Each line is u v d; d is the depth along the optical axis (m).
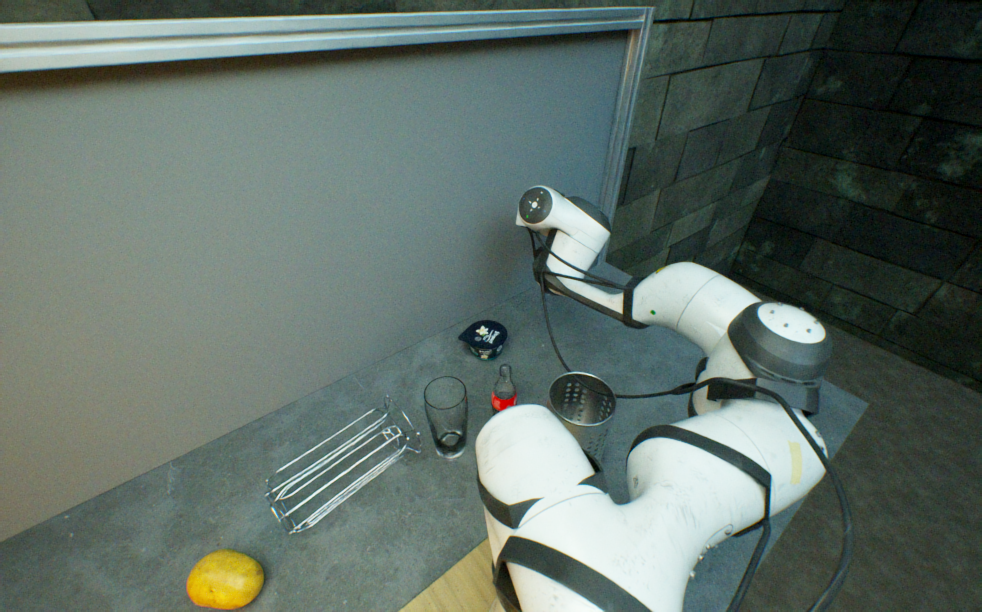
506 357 1.030
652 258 1.891
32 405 0.616
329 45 0.592
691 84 1.403
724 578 0.646
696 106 1.491
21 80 0.460
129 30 0.466
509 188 1.004
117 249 0.588
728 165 1.913
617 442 0.838
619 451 0.822
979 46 1.591
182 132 0.569
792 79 1.885
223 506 0.731
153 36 0.480
